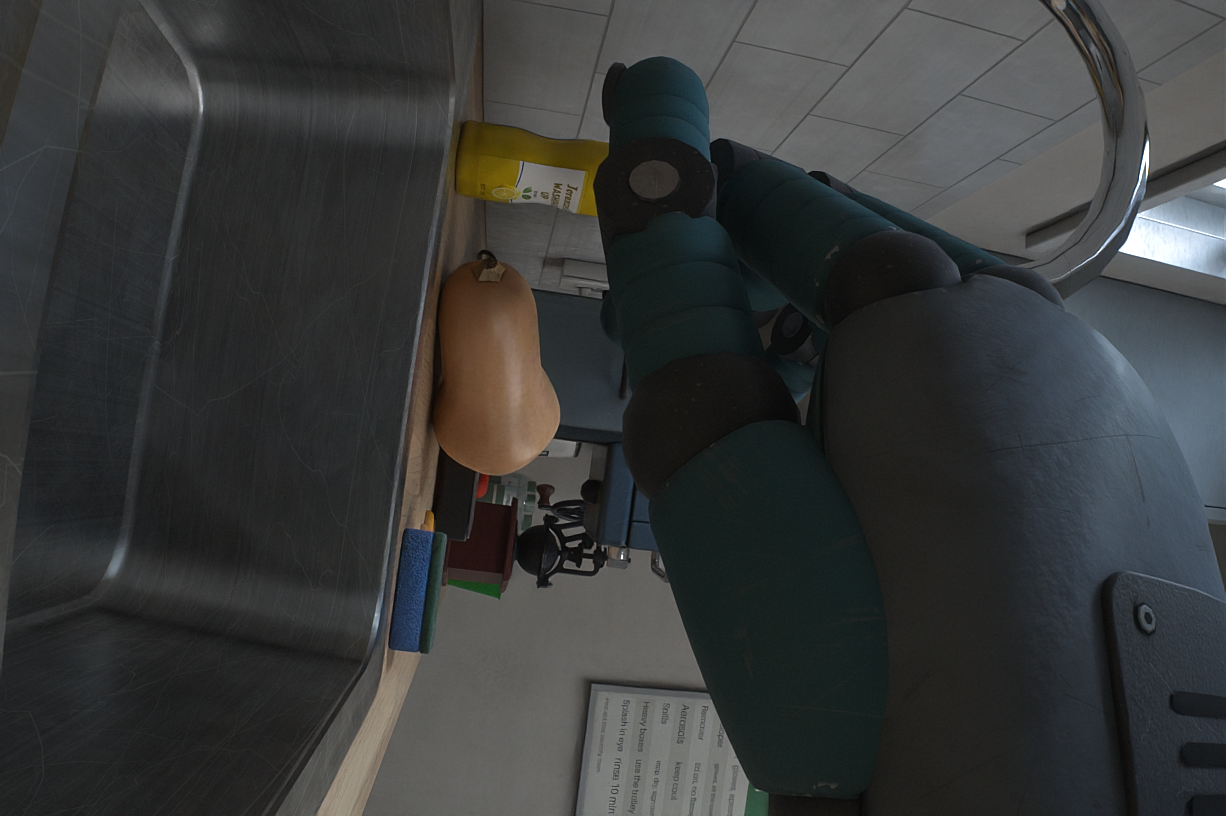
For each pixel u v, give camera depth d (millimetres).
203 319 534
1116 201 383
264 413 539
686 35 661
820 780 79
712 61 698
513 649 2234
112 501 491
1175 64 575
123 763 274
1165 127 688
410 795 2161
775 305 170
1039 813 67
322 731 368
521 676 2231
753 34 646
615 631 2279
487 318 679
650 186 115
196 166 538
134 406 509
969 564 78
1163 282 1113
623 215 113
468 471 965
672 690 2267
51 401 402
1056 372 90
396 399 559
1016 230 1013
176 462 524
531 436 760
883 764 76
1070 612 75
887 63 658
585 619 2269
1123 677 72
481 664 2218
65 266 398
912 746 74
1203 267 1044
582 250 1355
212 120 538
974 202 946
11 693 304
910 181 895
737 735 88
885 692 78
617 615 2283
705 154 124
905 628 78
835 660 80
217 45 488
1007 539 78
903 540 82
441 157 574
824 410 95
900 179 894
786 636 82
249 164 546
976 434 83
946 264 99
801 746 80
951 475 82
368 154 564
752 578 86
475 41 613
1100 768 69
